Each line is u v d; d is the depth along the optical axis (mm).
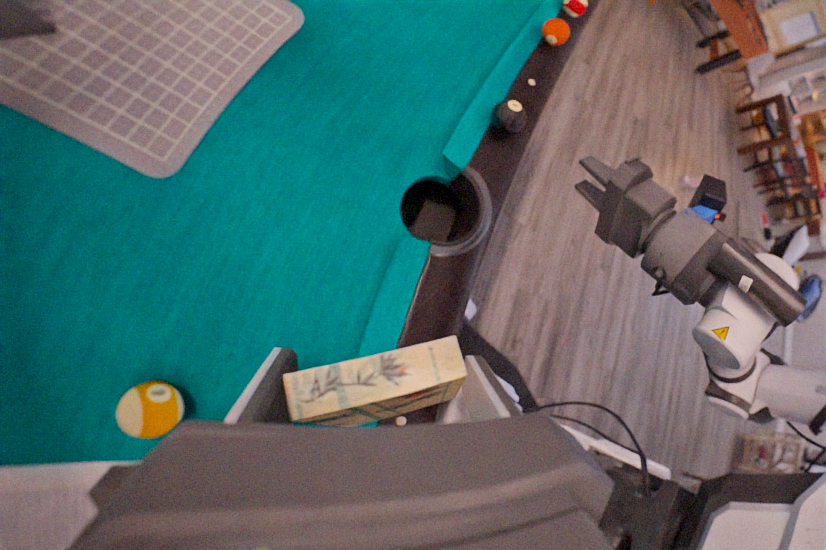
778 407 406
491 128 458
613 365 1707
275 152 256
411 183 395
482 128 446
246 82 219
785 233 3281
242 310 216
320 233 298
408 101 394
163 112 147
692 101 3036
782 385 415
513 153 488
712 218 385
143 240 137
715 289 298
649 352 1965
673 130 2597
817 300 4446
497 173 460
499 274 1274
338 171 318
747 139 4466
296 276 271
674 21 3127
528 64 524
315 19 277
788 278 295
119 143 115
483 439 64
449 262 390
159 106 143
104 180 107
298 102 274
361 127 342
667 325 2152
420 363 95
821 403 351
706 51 3776
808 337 4695
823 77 4472
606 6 2129
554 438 72
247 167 229
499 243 1292
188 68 161
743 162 4069
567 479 61
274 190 255
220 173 204
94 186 100
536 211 1455
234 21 193
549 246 1489
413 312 345
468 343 970
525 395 1097
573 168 1666
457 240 400
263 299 237
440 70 434
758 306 280
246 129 226
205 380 170
